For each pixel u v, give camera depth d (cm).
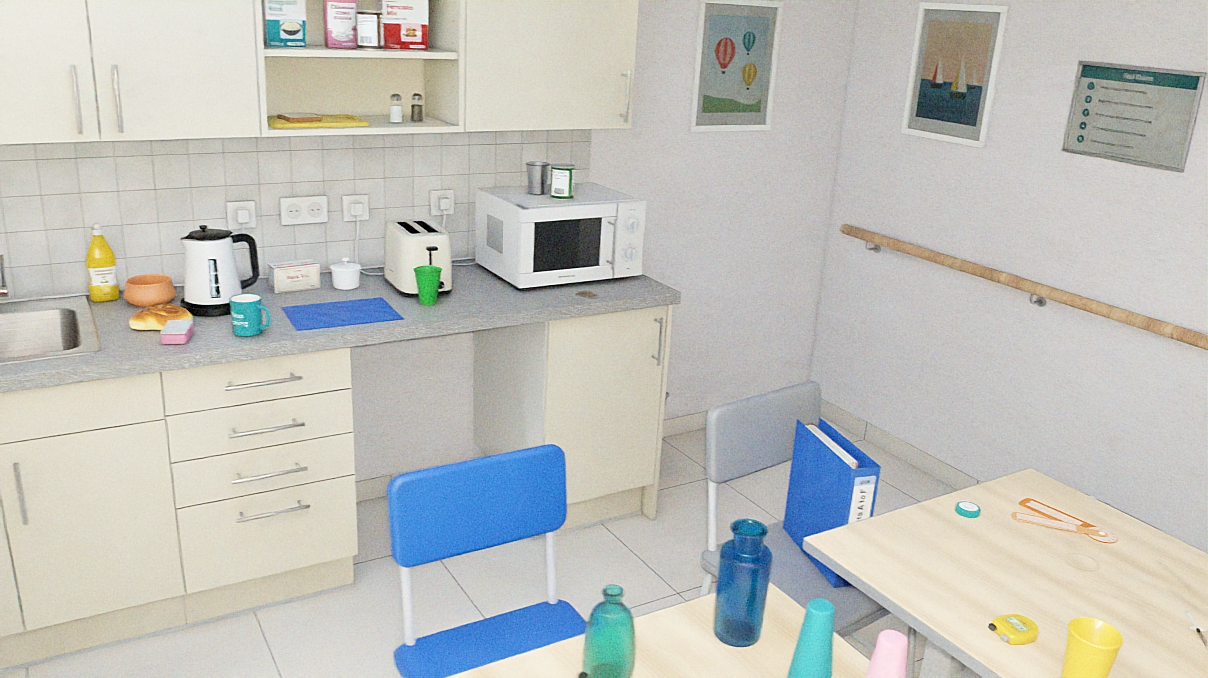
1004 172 345.7
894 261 396.3
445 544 198.4
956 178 364.2
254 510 266.4
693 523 346.1
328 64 292.3
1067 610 165.7
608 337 310.6
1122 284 312.5
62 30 229.5
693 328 404.9
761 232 407.7
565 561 318.1
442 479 195.5
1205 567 181.3
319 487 274.5
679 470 385.2
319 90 293.4
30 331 264.1
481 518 201.7
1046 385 341.8
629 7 306.5
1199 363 293.8
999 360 357.9
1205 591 173.3
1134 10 297.1
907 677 245.6
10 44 224.9
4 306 265.3
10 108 228.9
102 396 236.1
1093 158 315.6
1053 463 343.2
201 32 245.5
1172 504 306.7
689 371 411.2
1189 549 187.5
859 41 397.1
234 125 256.8
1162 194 297.2
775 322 428.4
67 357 232.9
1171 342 300.7
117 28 235.4
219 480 258.5
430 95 306.4
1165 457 306.9
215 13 245.8
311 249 310.0
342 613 284.6
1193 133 286.6
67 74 233.0
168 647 264.9
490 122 294.5
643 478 337.6
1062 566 179.4
